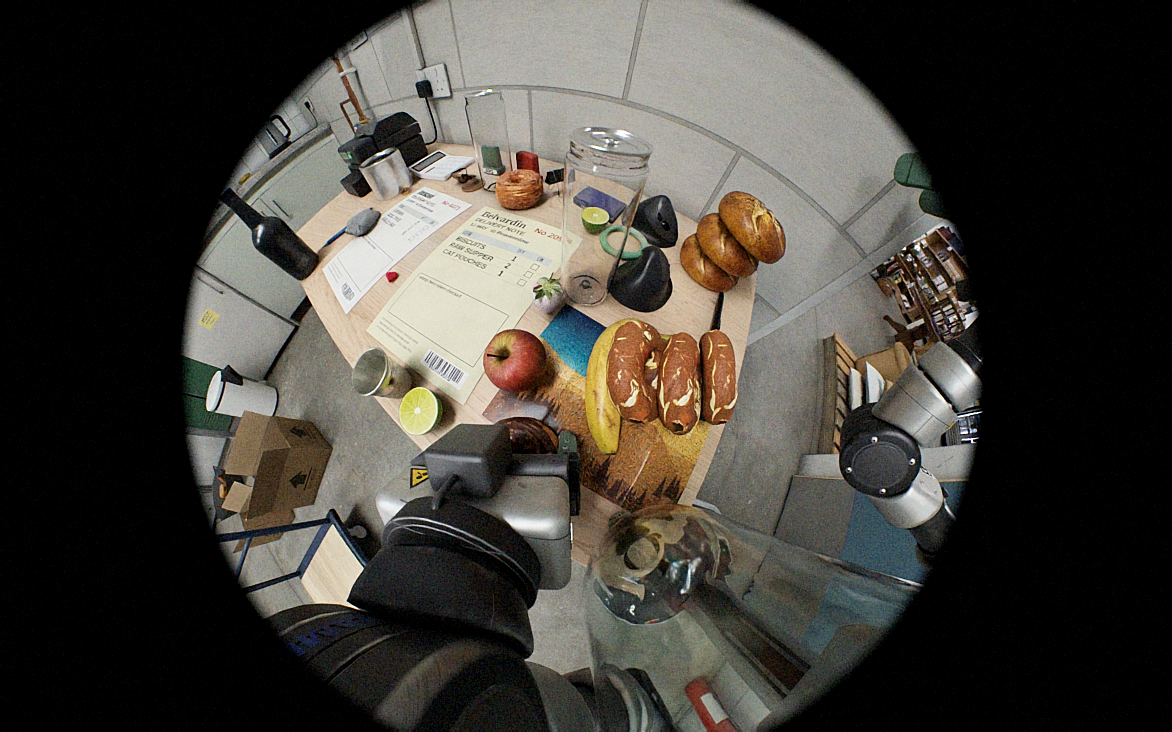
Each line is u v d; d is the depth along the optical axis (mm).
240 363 521
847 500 538
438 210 305
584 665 564
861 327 1562
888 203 103
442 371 219
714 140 214
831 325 1419
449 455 74
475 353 230
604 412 192
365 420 824
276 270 600
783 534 759
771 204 242
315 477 639
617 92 212
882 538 304
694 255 274
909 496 76
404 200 317
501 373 170
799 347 1244
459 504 63
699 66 129
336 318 225
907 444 85
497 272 266
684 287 291
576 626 644
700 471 213
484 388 220
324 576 398
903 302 2318
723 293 288
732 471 927
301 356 857
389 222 292
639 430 222
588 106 252
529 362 173
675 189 327
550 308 222
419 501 61
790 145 152
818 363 1230
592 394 200
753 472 932
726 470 927
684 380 158
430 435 199
